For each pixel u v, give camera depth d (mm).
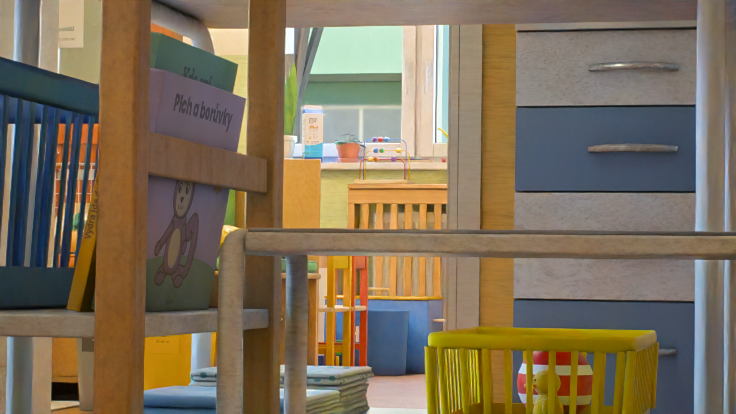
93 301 1319
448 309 3474
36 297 1394
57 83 1400
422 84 8118
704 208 1663
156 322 1272
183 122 1358
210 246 1474
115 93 1222
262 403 1544
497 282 3466
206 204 1445
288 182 6266
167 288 1390
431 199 7752
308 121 8074
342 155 8057
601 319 3116
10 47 3580
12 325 1237
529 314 3145
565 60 3149
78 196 8293
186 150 1342
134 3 1222
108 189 1221
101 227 1221
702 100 1669
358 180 7818
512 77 3476
